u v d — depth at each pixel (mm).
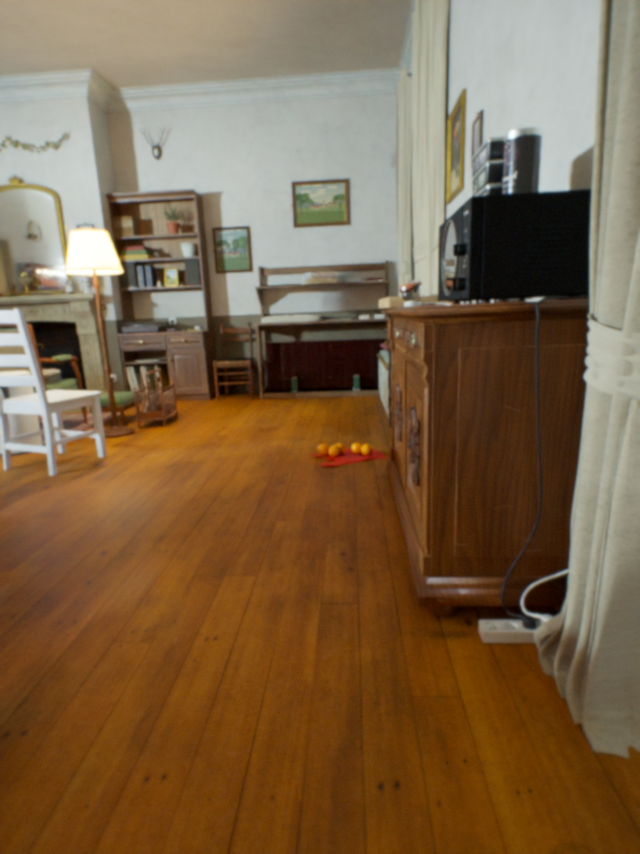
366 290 5770
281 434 3988
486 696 1232
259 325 5690
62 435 3686
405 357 2084
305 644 1453
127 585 1815
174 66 4877
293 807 975
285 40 4493
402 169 4785
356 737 1129
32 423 3743
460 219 1402
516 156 1299
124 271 5645
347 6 4028
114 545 2141
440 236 1713
